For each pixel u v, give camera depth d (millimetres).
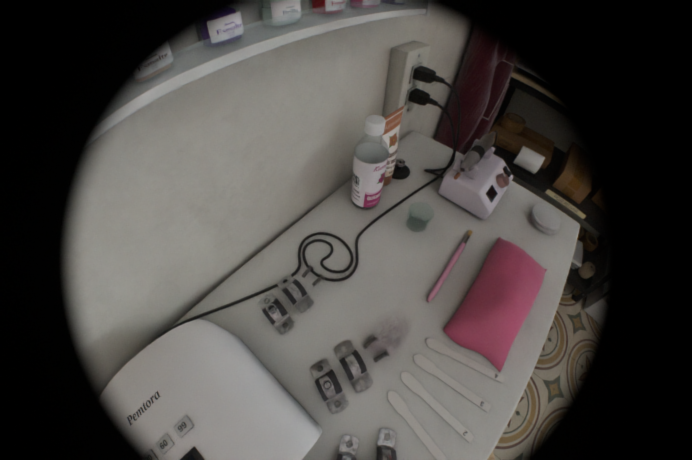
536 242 389
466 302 322
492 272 327
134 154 182
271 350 307
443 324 322
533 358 294
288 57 234
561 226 408
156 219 233
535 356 295
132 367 212
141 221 221
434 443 249
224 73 198
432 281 355
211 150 237
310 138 337
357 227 407
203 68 136
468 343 297
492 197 389
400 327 321
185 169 228
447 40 439
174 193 233
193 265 309
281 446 190
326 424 264
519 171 954
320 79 284
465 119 603
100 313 233
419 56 349
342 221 413
